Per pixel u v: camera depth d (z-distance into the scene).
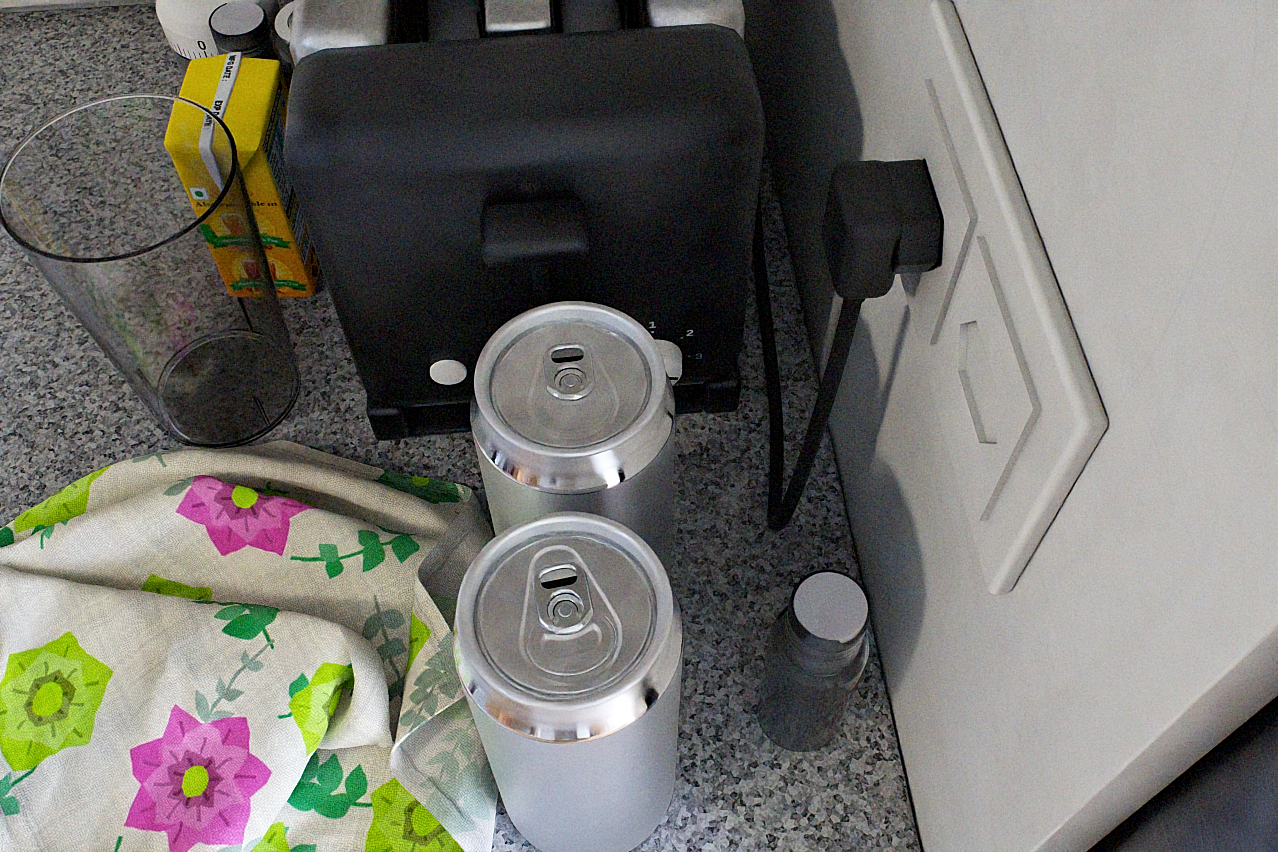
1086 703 0.285
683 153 0.402
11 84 0.676
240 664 0.452
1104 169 0.252
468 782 0.439
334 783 0.457
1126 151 0.242
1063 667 0.297
